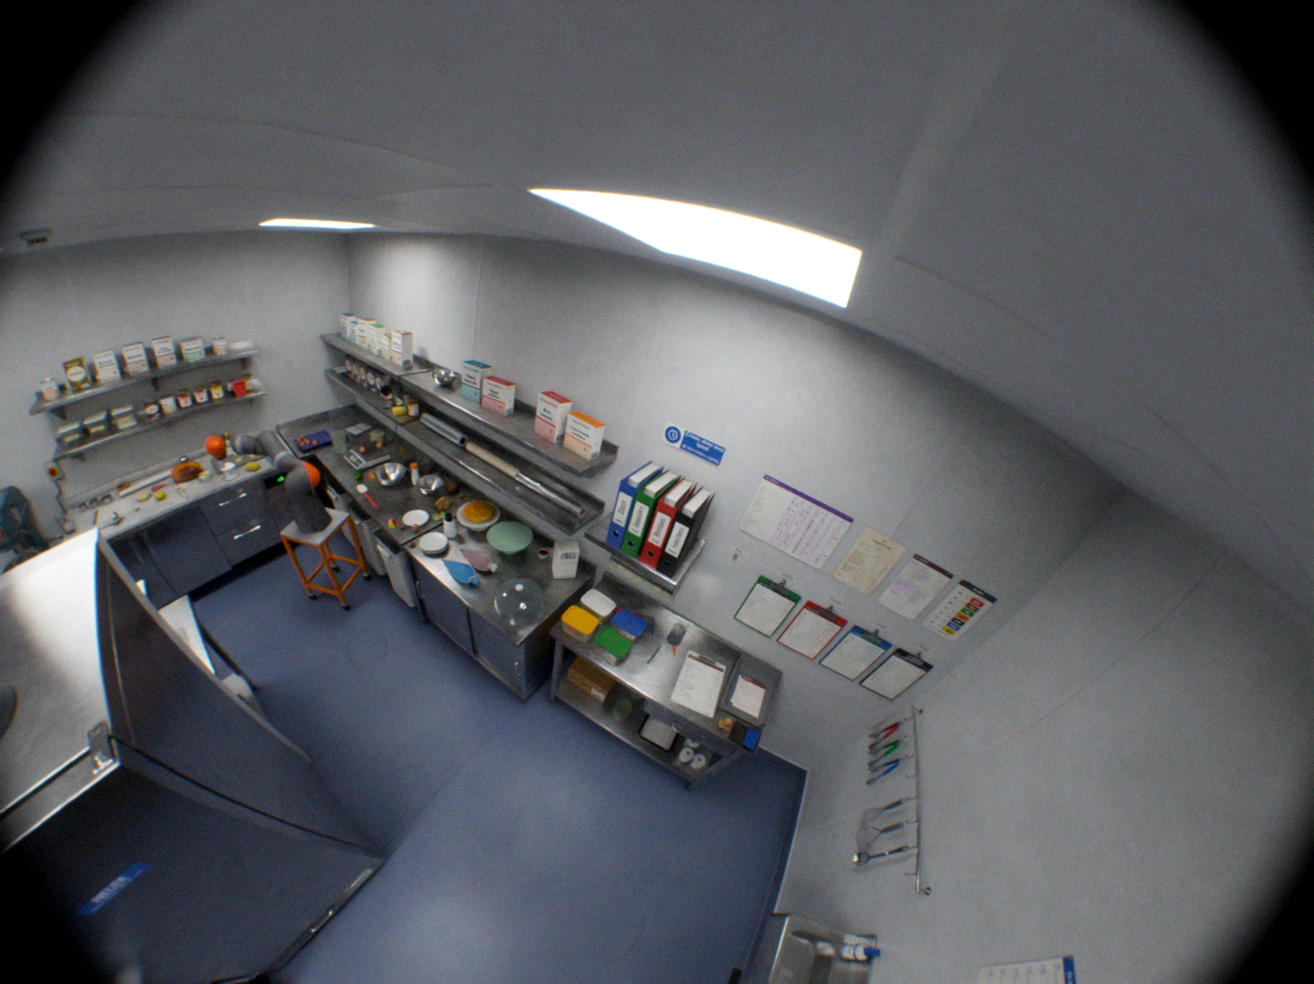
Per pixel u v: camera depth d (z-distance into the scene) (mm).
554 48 110
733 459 1478
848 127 127
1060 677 776
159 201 279
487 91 157
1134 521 687
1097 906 275
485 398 1732
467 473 2396
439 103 171
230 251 1321
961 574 1200
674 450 1586
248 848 426
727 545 1666
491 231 1245
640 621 1839
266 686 1523
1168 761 324
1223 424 112
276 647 1741
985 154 94
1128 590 640
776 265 614
